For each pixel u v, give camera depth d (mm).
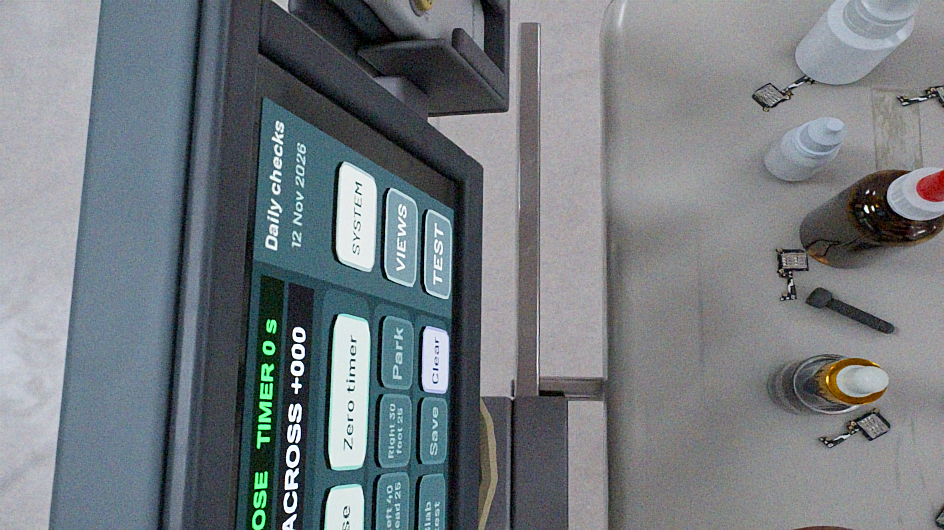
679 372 470
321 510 292
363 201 327
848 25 448
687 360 471
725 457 462
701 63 501
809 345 473
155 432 235
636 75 500
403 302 361
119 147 252
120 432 236
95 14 1363
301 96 296
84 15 1362
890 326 469
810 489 459
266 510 264
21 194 1311
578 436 1250
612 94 501
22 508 1230
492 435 449
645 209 486
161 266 243
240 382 257
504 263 1294
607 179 496
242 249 253
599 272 1292
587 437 1250
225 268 245
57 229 1302
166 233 244
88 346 243
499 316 1280
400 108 357
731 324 475
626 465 463
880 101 497
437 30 395
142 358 239
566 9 1366
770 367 471
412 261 365
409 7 369
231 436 244
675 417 466
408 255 362
